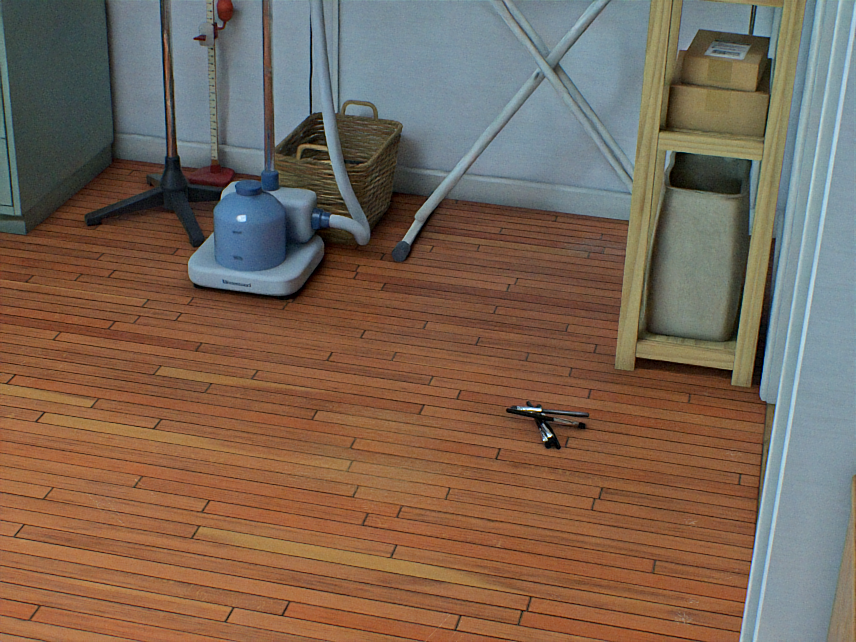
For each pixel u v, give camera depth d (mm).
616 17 3754
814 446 1896
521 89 3635
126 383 3128
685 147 3002
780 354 3083
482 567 2608
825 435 1886
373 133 3951
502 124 3679
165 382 3136
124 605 2485
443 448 2944
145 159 4216
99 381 3132
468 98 3934
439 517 2736
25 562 2579
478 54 3877
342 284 3571
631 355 3224
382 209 3913
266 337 3325
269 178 3588
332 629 2448
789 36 2860
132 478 2817
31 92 3679
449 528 2707
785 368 1975
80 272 3584
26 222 3753
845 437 1880
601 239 3848
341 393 3119
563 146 3930
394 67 3945
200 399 3080
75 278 3555
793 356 1965
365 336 3344
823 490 1919
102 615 2461
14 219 3748
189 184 3902
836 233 1771
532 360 3270
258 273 3465
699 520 2754
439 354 3281
